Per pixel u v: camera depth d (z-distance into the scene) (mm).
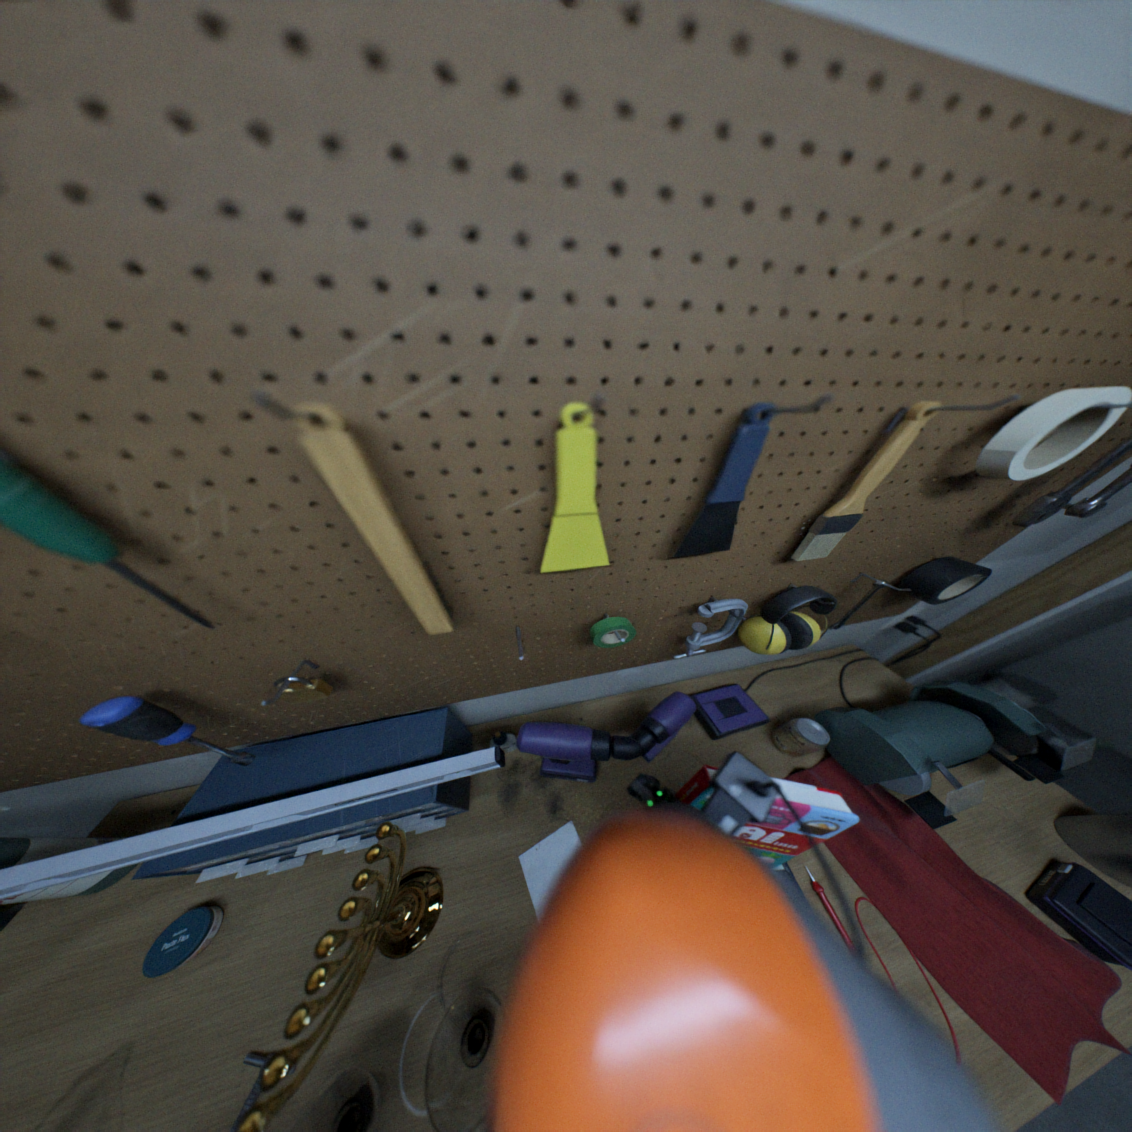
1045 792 565
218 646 298
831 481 325
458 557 284
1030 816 532
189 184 117
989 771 596
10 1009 364
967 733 516
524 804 546
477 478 231
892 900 441
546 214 143
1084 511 418
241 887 454
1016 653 1241
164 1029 353
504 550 291
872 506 375
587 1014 89
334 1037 349
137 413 161
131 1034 350
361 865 476
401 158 136
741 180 149
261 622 288
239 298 140
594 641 382
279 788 418
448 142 123
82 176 111
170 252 127
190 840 337
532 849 492
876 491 355
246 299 141
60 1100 317
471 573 303
